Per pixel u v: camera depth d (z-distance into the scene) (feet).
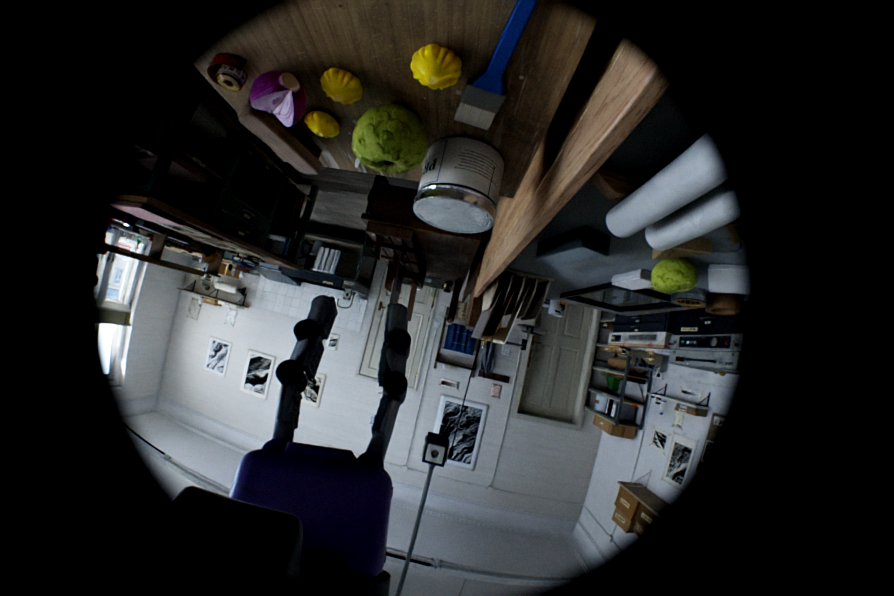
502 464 13.772
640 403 11.217
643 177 1.205
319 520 0.304
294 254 9.354
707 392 7.930
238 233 6.586
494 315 4.077
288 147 1.441
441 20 0.760
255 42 0.921
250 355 15.511
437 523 12.339
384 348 0.513
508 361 14.459
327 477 0.337
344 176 8.440
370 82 1.078
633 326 9.587
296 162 1.597
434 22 0.772
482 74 0.904
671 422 9.254
